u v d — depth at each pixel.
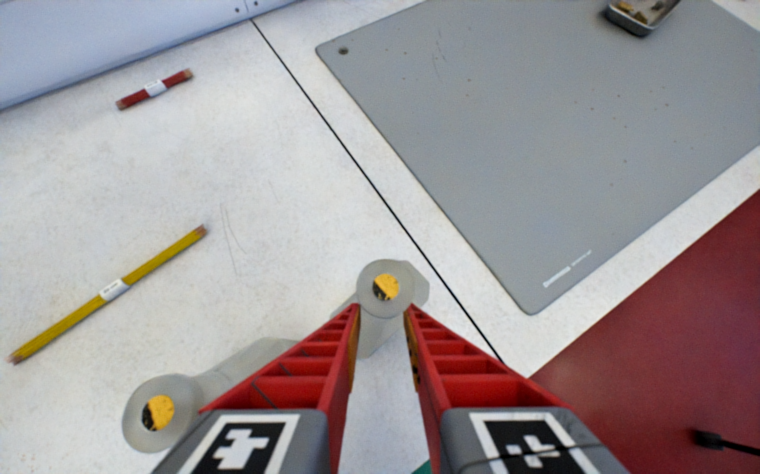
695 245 1.313
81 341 0.278
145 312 0.289
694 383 1.113
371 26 0.438
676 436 1.051
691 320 1.196
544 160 0.361
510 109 0.388
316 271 0.307
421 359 0.098
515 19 0.451
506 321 0.294
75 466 0.244
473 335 0.289
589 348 1.148
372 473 0.248
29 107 0.373
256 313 0.291
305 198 0.337
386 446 0.255
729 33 0.452
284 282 0.303
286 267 0.308
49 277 0.298
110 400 0.262
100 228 0.318
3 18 0.310
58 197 0.330
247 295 0.297
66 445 0.249
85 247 0.310
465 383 0.080
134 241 0.314
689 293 1.236
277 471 0.052
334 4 0.456
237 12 0.422
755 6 0.480
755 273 1.274
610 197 0.345
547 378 1.107
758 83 0.416
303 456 0.055
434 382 0.078
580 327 0.294
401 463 0.251
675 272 1.267
